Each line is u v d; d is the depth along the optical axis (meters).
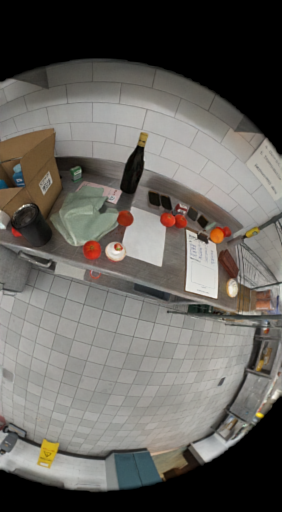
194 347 1.199
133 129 0.270
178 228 0.488
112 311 1.293
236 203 0.341
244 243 0.493
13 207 0.385
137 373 1.147
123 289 1.121
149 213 0.497
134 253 0.456
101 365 1.169
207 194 0.416
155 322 1.273
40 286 1.330
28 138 0.257
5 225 0.441
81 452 0.718
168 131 0.226
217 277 0.441
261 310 0.357
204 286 0.432
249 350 1.101
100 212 0.481
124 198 0.512
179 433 0.781
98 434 0.889
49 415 0.963
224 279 0.446
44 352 1.182
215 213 0.471
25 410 0.950
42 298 1.304
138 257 0.454
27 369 1.121
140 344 1.222
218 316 0.582
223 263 0.437
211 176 0.315
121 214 0.427
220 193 0.362
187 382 1.086
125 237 0.469
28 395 1.028
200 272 0.444
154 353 1.198
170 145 0.283
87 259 0.449
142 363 1.174
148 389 1.092
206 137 0.166
